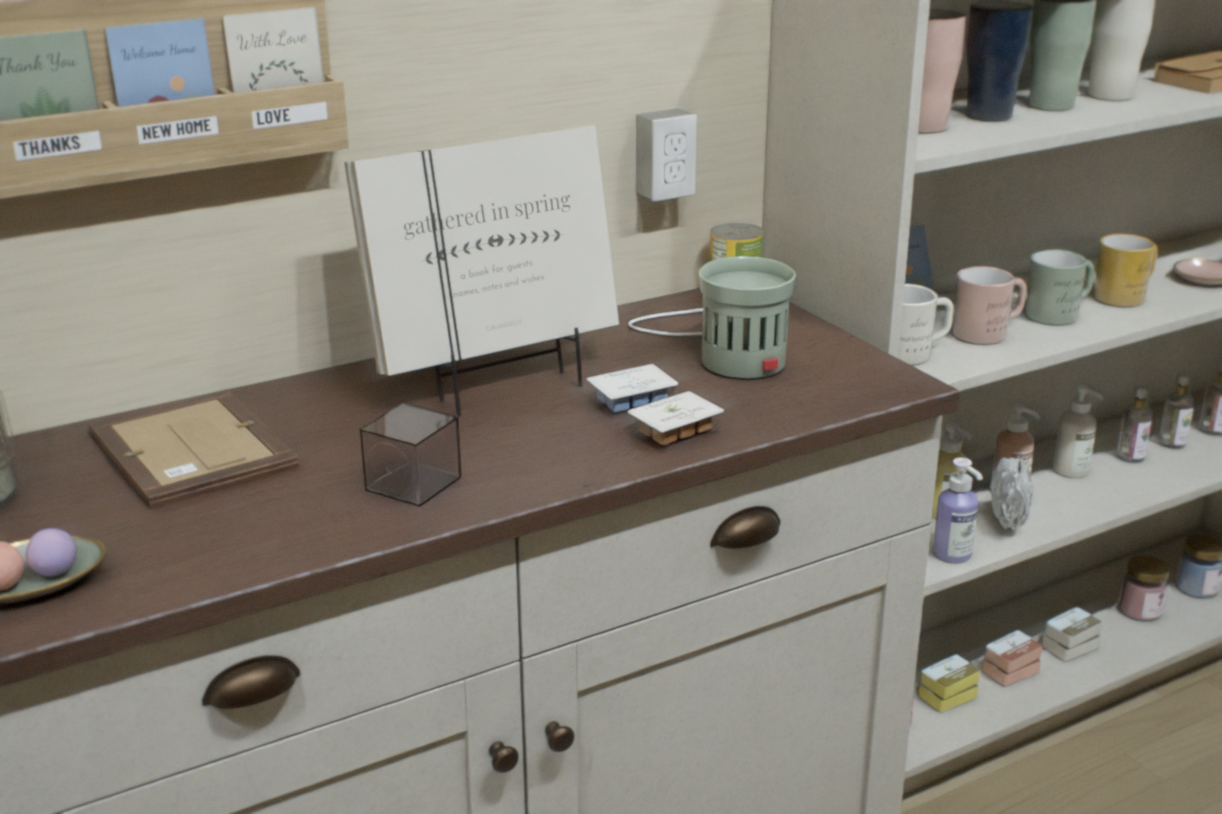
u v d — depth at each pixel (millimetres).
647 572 1719
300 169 1796
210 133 1670
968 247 2422
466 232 1756
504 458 1673
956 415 2564
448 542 1523
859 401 1811
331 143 1749
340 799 1622
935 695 2521
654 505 1685
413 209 1718
